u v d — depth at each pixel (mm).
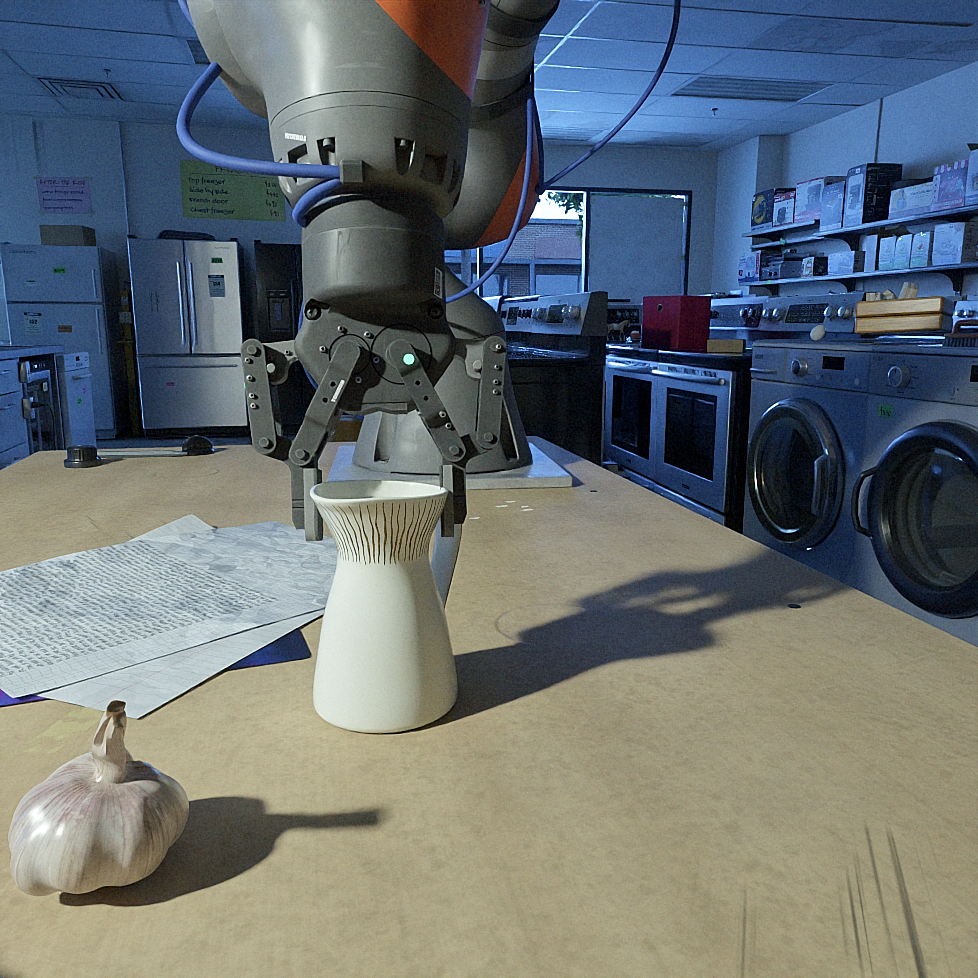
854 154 7338
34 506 906
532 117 890
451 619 562
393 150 401
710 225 9216
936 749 395
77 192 7801
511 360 3248
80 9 5027
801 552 2934
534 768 375
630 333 6949
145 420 7495
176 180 7963
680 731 410
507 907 288
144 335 7366
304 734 407
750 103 7099
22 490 991
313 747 394
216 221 8102
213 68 445
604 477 1073
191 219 8051
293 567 676
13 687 453
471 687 458
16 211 7723
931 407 2297
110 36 5486
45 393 4786
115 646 511
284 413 7767
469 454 437
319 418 423
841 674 476
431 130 410
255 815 341
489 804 348
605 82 6446
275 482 1040
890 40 5573
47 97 7000
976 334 2328
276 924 280
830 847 321
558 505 910
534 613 573
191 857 315
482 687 458
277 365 434
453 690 428
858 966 264
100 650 505
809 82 6499
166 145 7892
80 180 7788
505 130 928
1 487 1009
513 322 4420
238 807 347
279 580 641
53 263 7153
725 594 614
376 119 397
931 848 322
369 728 403
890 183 6523
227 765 379
